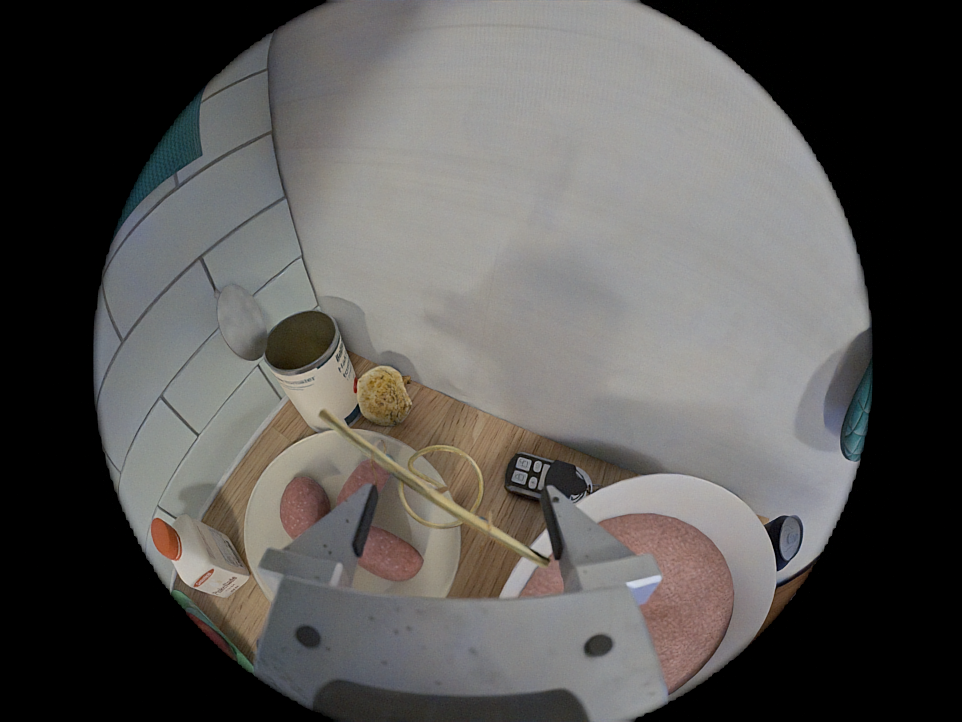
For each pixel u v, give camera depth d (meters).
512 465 0.308
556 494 0.121
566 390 0.280
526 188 0.173
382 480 0.259
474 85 0.138
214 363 0.243
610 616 0.056
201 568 0.158
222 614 0.179
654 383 0.230
